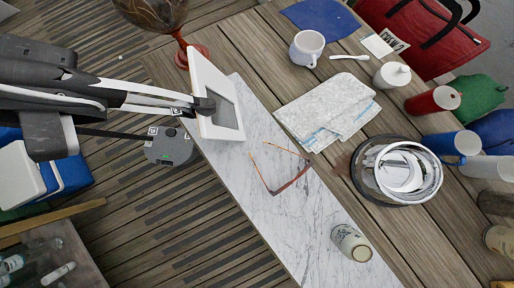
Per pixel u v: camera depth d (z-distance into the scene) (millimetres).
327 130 455
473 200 438
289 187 441
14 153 843
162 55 507
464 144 404
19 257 674
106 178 1171
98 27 1382
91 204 1032
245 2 1413
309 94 458
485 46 551
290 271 407
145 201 1146
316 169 450
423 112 433
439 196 436
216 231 1114
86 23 1393
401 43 657
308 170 448
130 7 255
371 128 468
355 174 437
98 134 677
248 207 433
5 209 792
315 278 404
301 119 450
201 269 1073
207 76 323
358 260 337
